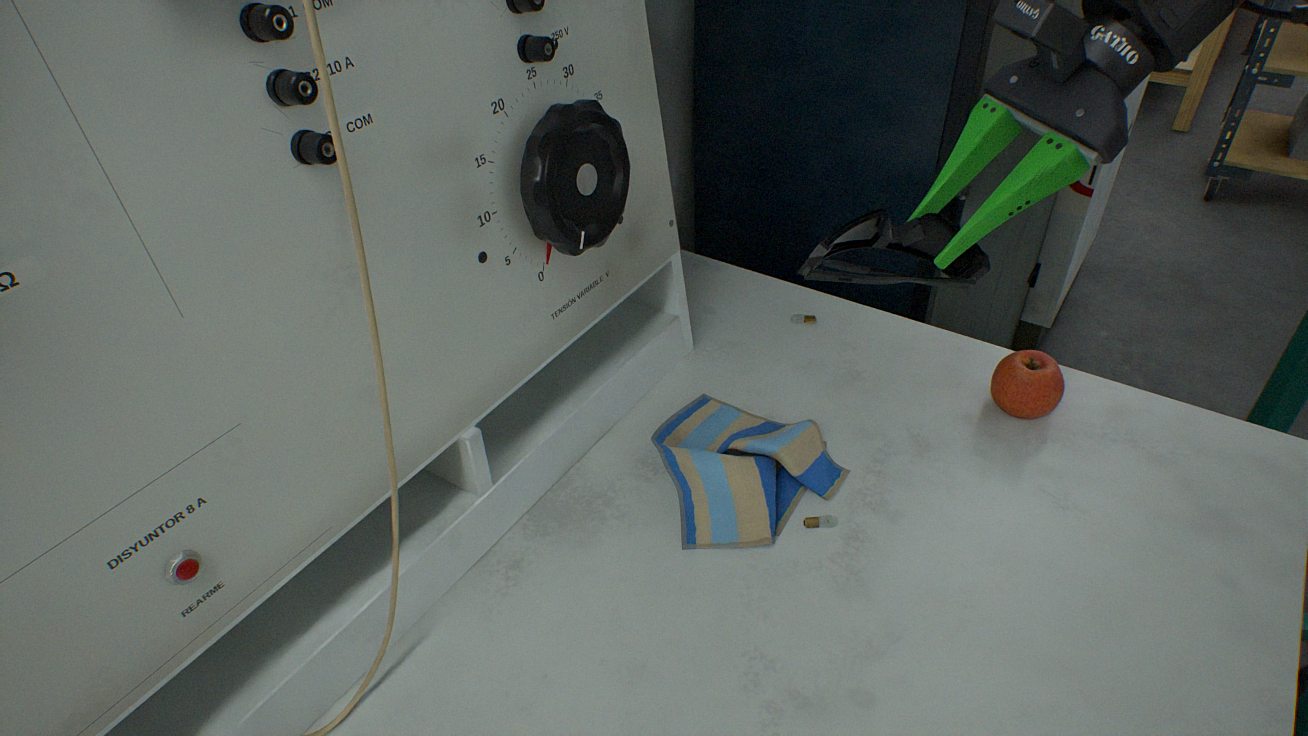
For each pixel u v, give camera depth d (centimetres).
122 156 40.5
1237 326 240.4
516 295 65.5
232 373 47.5
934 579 65.9
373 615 60.3
